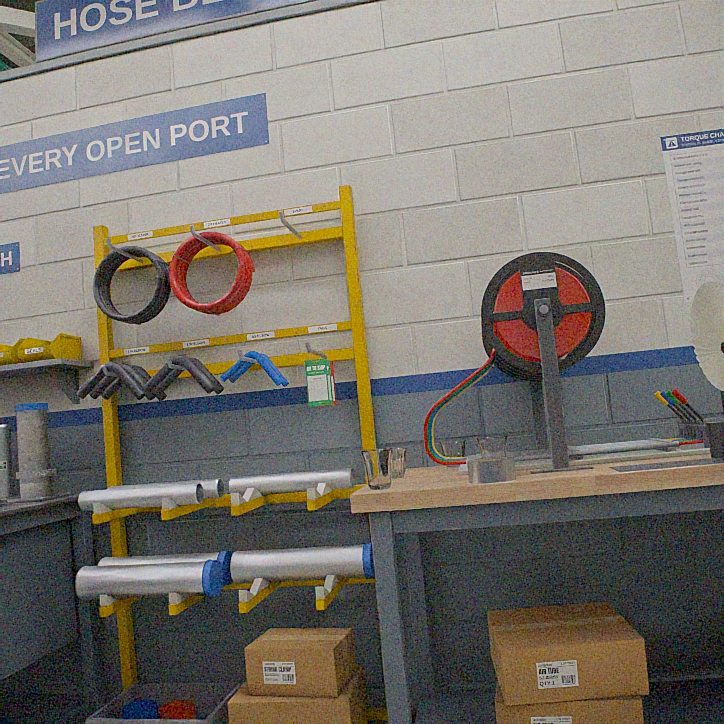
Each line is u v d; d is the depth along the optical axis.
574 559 2.151
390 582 1.576
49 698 2.336
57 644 2.208
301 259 2.390
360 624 2.260
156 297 2.280
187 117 2.510
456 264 2.289
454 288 2.284
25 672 2.472
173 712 2.138
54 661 2.453
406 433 2.279
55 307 2.556
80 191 2.577
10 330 2.585
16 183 2.627
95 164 2.567
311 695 1.908
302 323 2.372
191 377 2.400
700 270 2.142
